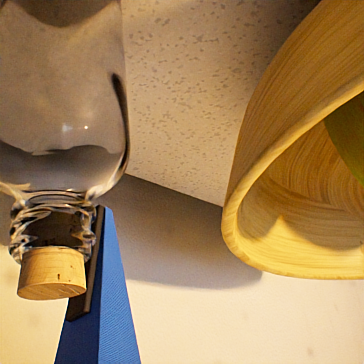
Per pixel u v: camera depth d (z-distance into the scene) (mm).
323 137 220
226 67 192
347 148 152
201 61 187
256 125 132
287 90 118
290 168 225
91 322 102
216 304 309
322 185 244
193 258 311
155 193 310
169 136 234
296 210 235
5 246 215
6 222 221
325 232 246
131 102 206
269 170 212
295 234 233
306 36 122
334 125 158
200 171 272
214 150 252
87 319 104
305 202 240
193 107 214
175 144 242
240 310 325
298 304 386
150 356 250
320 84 104
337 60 103
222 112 221
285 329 356
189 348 274
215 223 346
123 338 102
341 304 444
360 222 256
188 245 313
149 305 265
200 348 281
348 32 105
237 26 172
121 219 277
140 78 192
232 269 338
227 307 316
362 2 106
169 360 259
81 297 106
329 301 429
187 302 289
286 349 346
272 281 371
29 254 100
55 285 97
